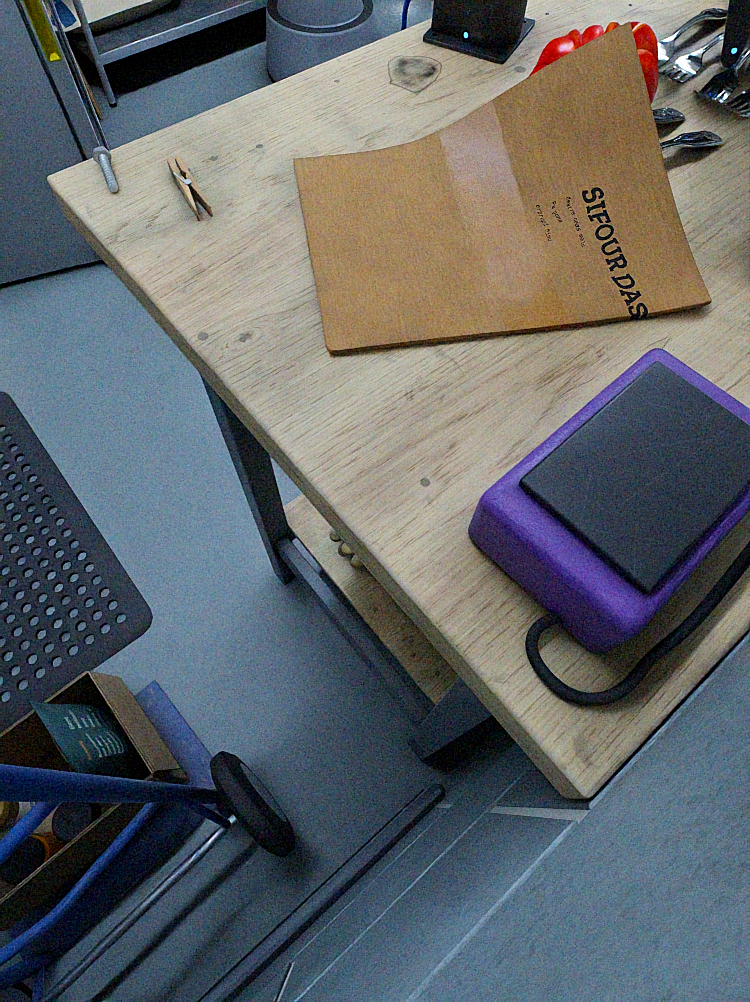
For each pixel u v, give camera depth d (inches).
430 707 45.43
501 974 7.74
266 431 14.72
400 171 19.15
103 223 18.07
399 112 21.04
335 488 13.91
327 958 18.16
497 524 11.70
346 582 39.85
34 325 62.82
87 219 18.15
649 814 8.46
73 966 37.74
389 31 92.08
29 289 65.25
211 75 85.57
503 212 18.08
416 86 21.83
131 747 37.31
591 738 11.43
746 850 5.84
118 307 64.21
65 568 50.20
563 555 11.08
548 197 17.92
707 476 11.66
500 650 12.20
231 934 38.64
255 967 27.86
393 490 13.91
